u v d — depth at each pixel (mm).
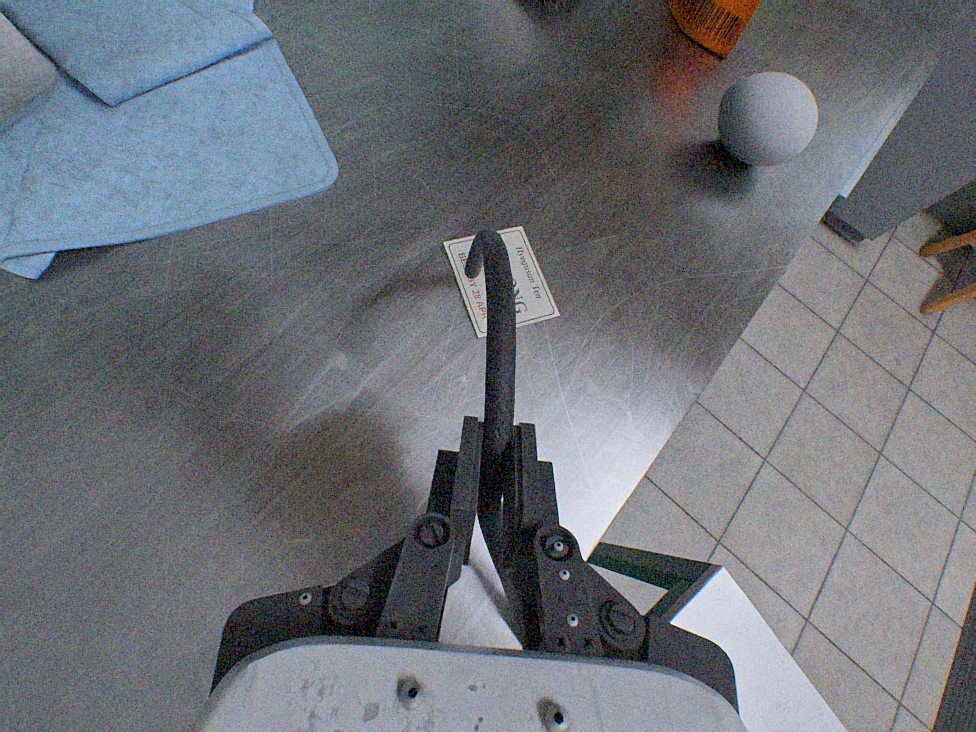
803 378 1376
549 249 305
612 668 80
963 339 1554
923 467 1341
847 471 1290
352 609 94
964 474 1358
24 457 210
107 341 235
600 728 71
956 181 1264
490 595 225
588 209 324
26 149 261
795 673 375
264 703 68
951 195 1679
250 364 244
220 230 268
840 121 414
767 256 339
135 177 264
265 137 294
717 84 401
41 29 276
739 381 1331
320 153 297
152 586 202
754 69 418
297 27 335
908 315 1547
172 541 209
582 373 277
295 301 261
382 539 225
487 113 339
